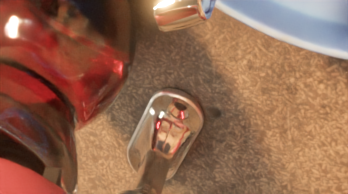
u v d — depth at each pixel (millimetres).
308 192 378
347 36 281
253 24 281
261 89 348
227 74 348
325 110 345
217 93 356
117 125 387
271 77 342
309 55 329
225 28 333
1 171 194
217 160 382
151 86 365
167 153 367
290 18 285
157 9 203
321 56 328
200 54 345
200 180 394
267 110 354
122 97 374
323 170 366
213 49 342
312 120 350
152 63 356
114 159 402
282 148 365
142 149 377
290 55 332
